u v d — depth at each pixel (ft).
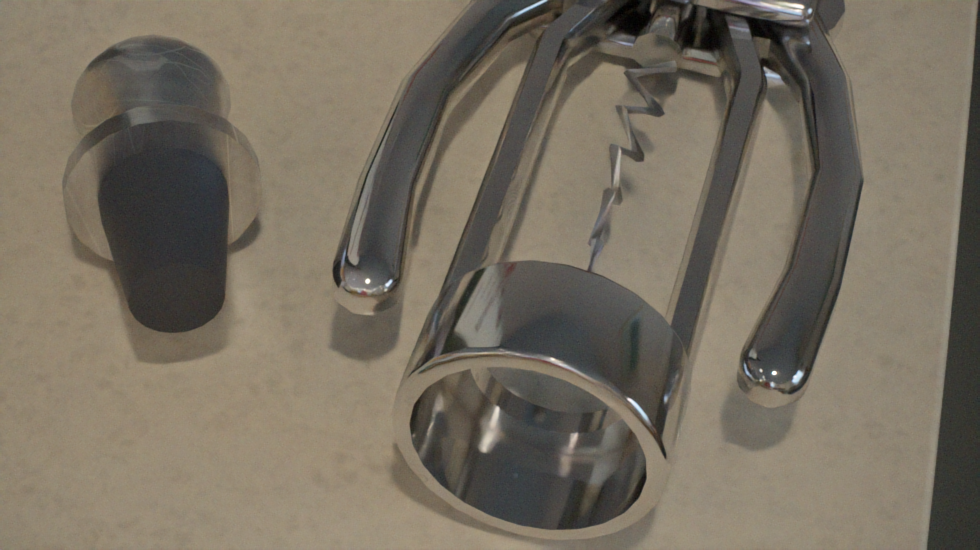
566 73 1.280
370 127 1.306
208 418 1.192
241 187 1.217
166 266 1.146
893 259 1.254
